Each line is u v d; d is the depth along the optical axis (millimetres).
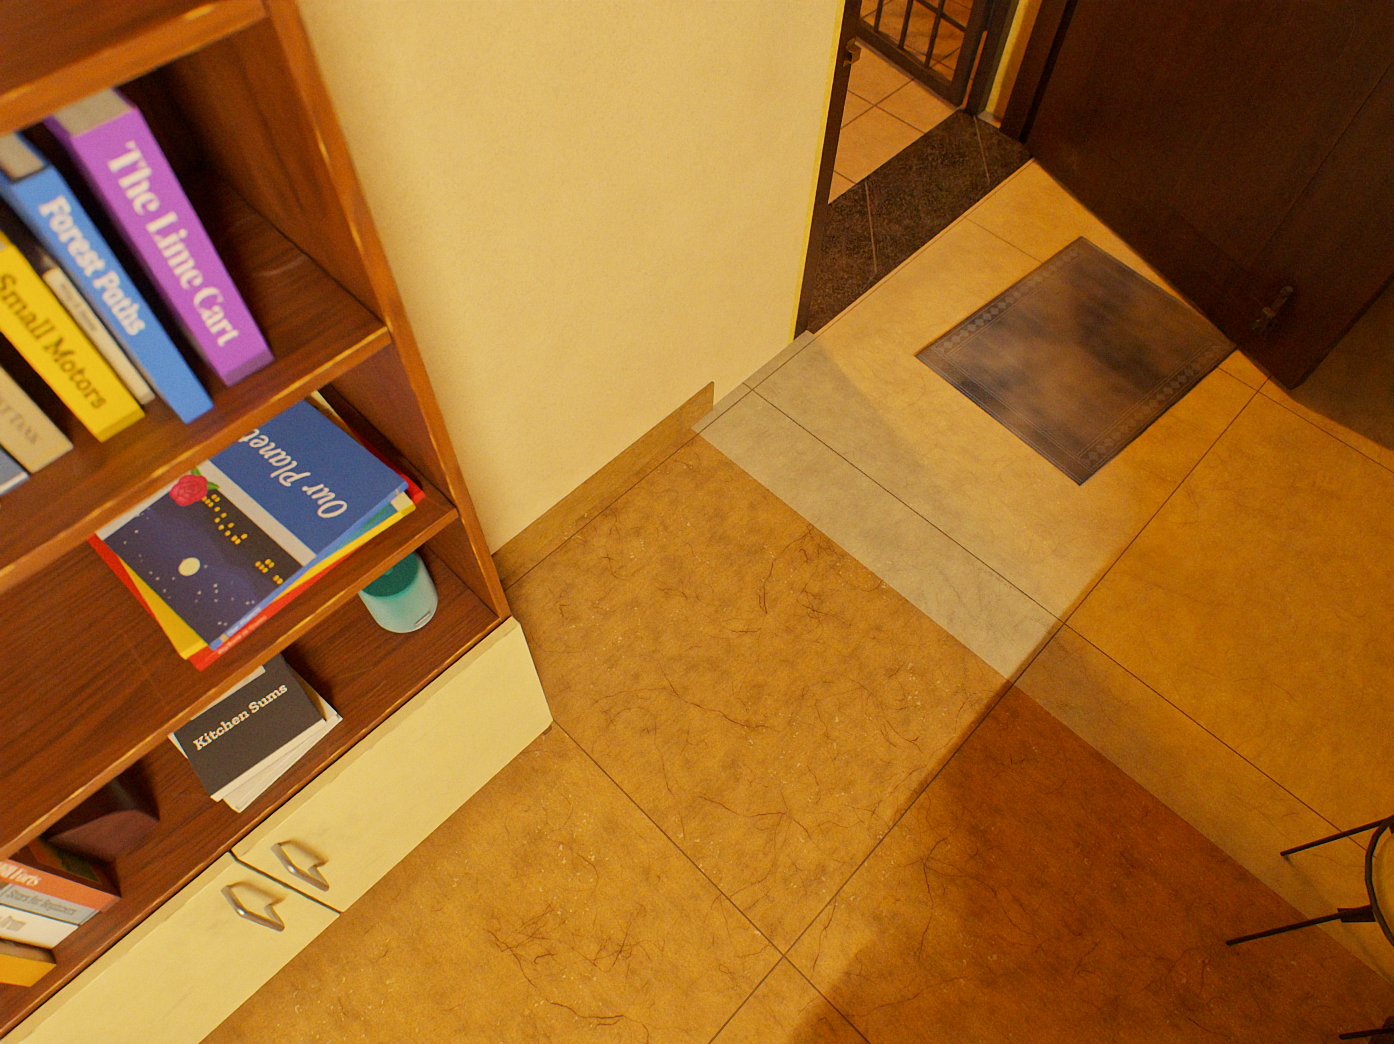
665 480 1891
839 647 1701
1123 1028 1379
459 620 1197
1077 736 1618
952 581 1777
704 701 1642
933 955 1429
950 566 1795
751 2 1277
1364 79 1629
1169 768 1590
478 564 1080
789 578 1775
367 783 1167
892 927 1450
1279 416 2005
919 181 2391
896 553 1808
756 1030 1371
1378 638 1727
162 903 1022
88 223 543
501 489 1580
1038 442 1951
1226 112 1890
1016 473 1914
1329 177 1756
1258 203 1906
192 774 1086
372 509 927
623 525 1833
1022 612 1745
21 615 895
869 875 1490
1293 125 1776
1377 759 1603
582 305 1425
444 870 1484
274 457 958
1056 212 2344
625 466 1851
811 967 1418
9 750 824
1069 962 1426
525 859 1495
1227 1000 1401
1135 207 2196
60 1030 989
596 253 1371
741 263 1706
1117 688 1667
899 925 1451
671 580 1769
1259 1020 1386
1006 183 2401
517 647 1246
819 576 1779
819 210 1801
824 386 2029
